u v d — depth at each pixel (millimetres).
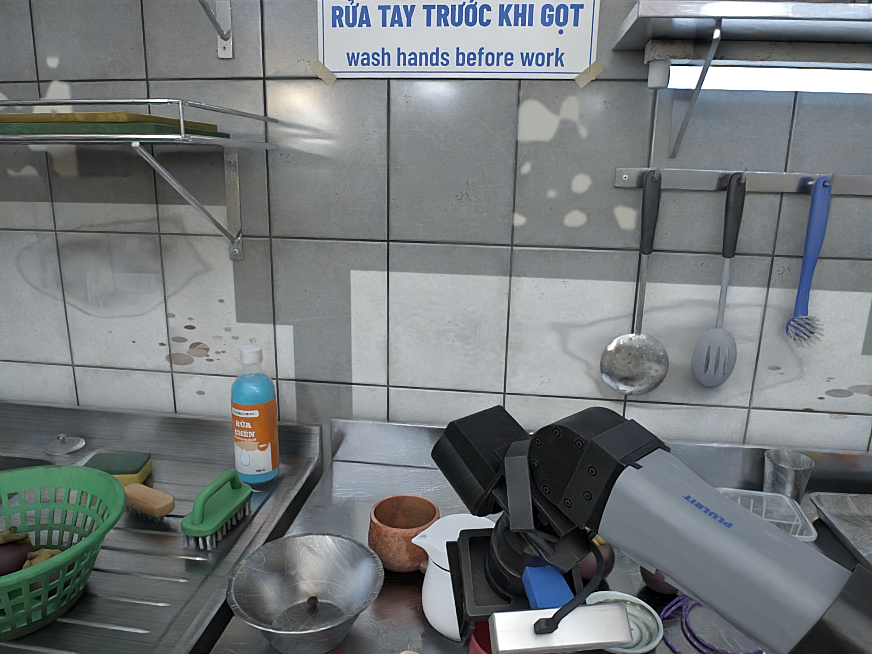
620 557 815
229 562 782
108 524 676
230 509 849
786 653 302
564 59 882
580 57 879
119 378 1106
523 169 930
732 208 866
